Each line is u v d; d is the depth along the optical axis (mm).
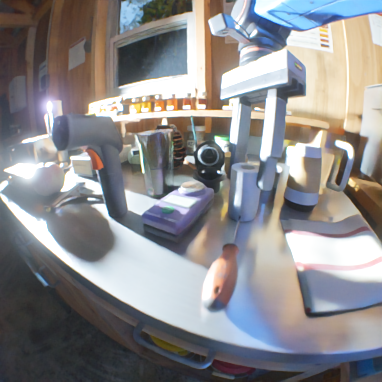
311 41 423
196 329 109
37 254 437
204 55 540
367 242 147
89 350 592
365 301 92
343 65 410
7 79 1138
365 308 90
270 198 286
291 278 147
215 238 213
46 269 477
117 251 189
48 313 725
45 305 770
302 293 128
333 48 396
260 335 99
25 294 786
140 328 197
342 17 78
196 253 190
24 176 311
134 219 251
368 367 99
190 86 675
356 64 328
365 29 239
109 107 704
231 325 111
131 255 184
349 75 360
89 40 678
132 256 183
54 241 192
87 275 151
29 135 1245
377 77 305
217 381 428
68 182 398
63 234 208
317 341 82
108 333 533
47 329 620
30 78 1060
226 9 479
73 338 630
